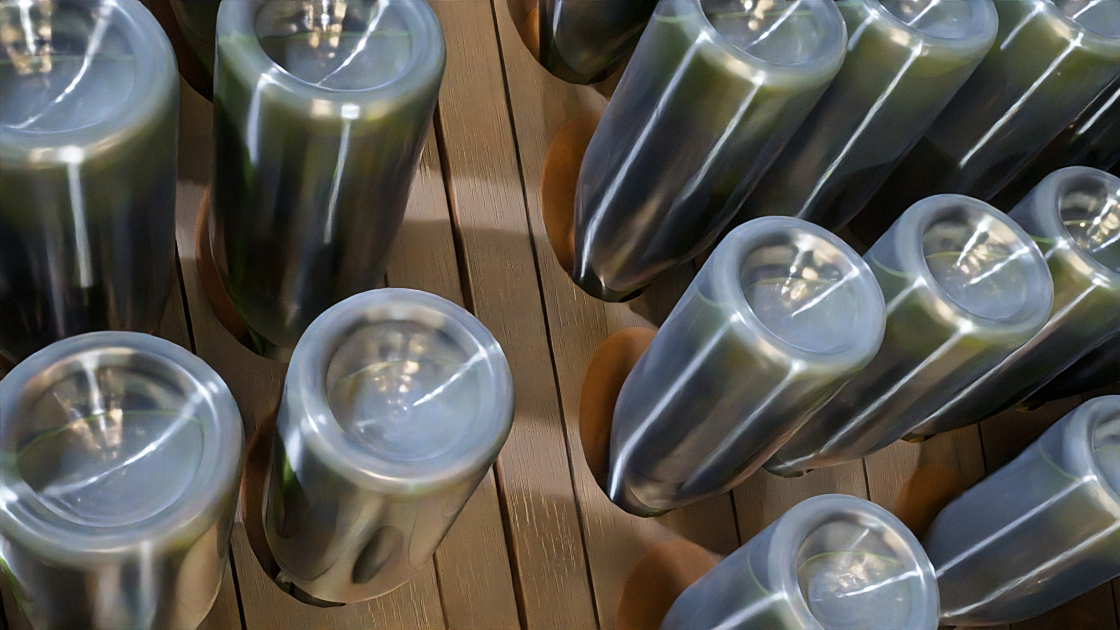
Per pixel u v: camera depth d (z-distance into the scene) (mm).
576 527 650
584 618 650
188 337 563
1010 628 792
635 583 674
